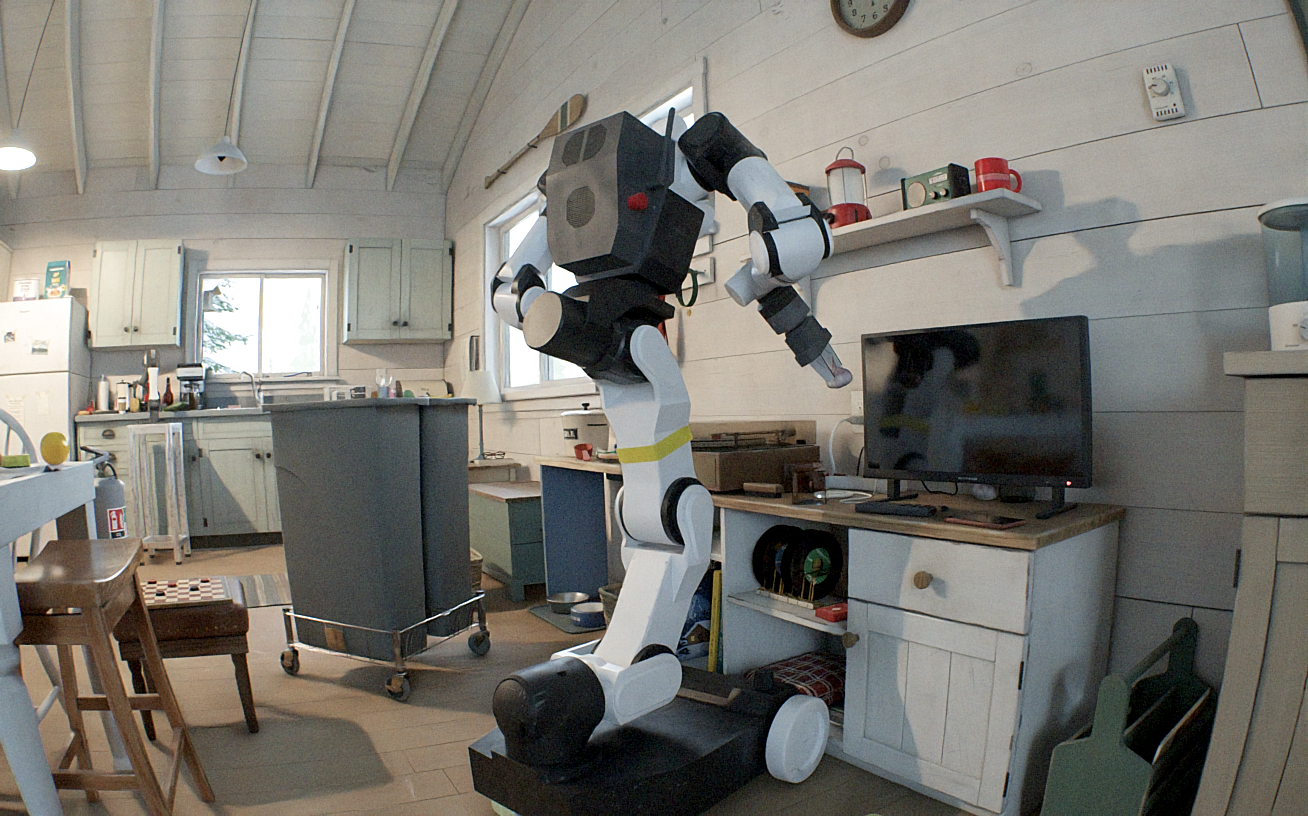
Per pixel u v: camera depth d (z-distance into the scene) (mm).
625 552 1595
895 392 1610
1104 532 1298
